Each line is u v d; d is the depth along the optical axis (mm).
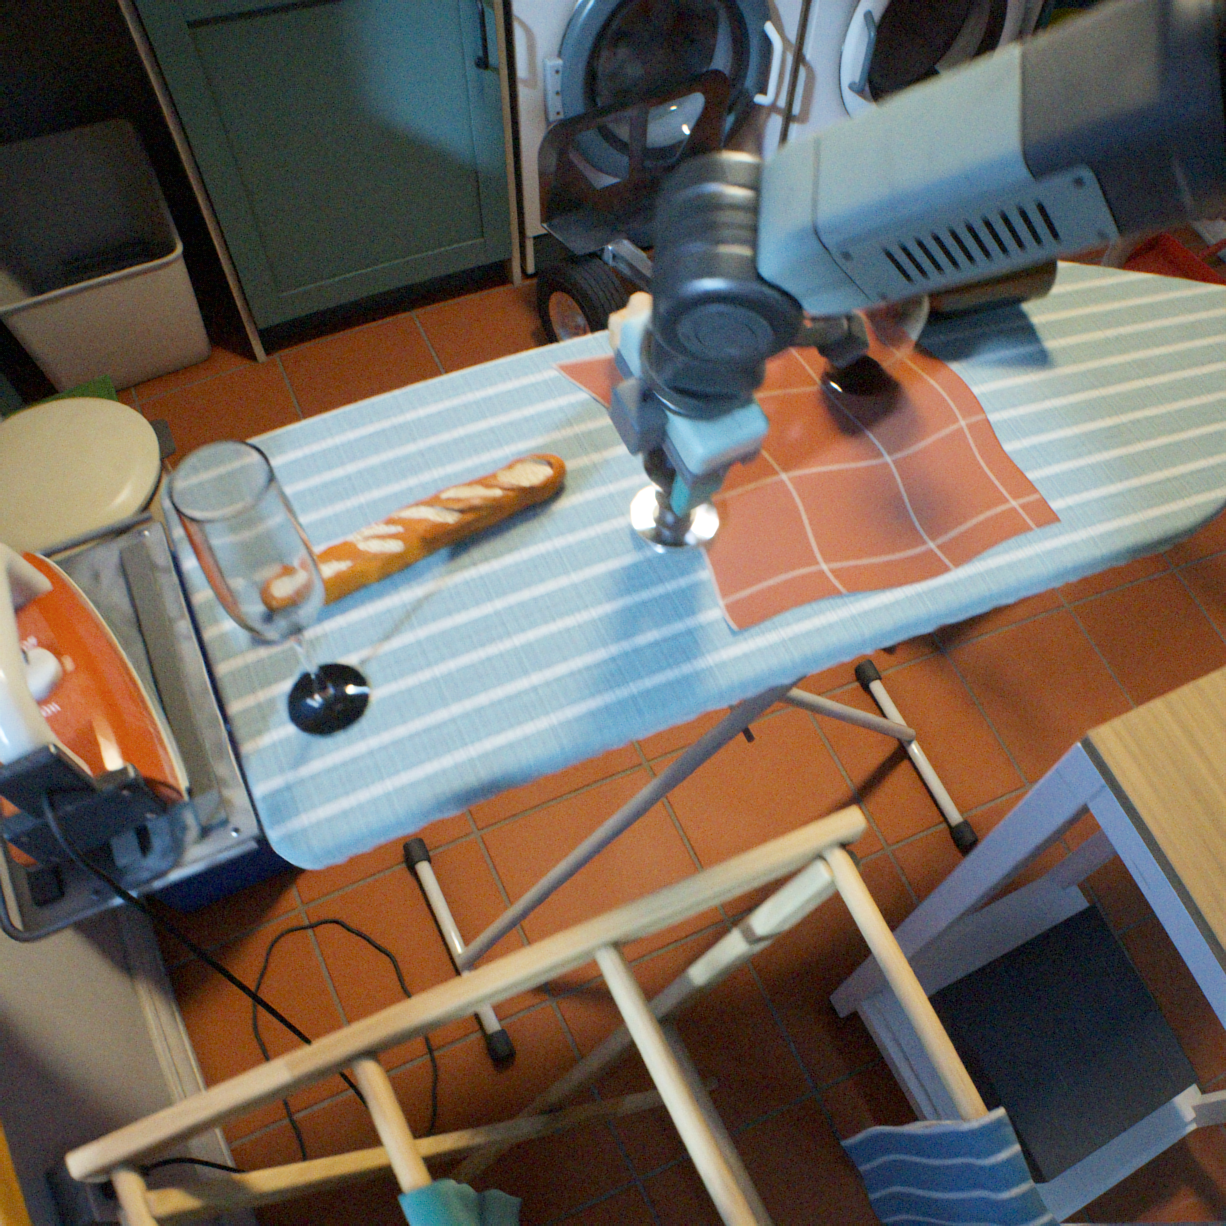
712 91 1560
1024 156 291
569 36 1425
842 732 1665
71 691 531
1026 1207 526
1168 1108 1382
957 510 729
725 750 1628
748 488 710
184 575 638
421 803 608
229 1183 532
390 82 1378
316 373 1773
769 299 375
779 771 1629
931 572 707
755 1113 1460
